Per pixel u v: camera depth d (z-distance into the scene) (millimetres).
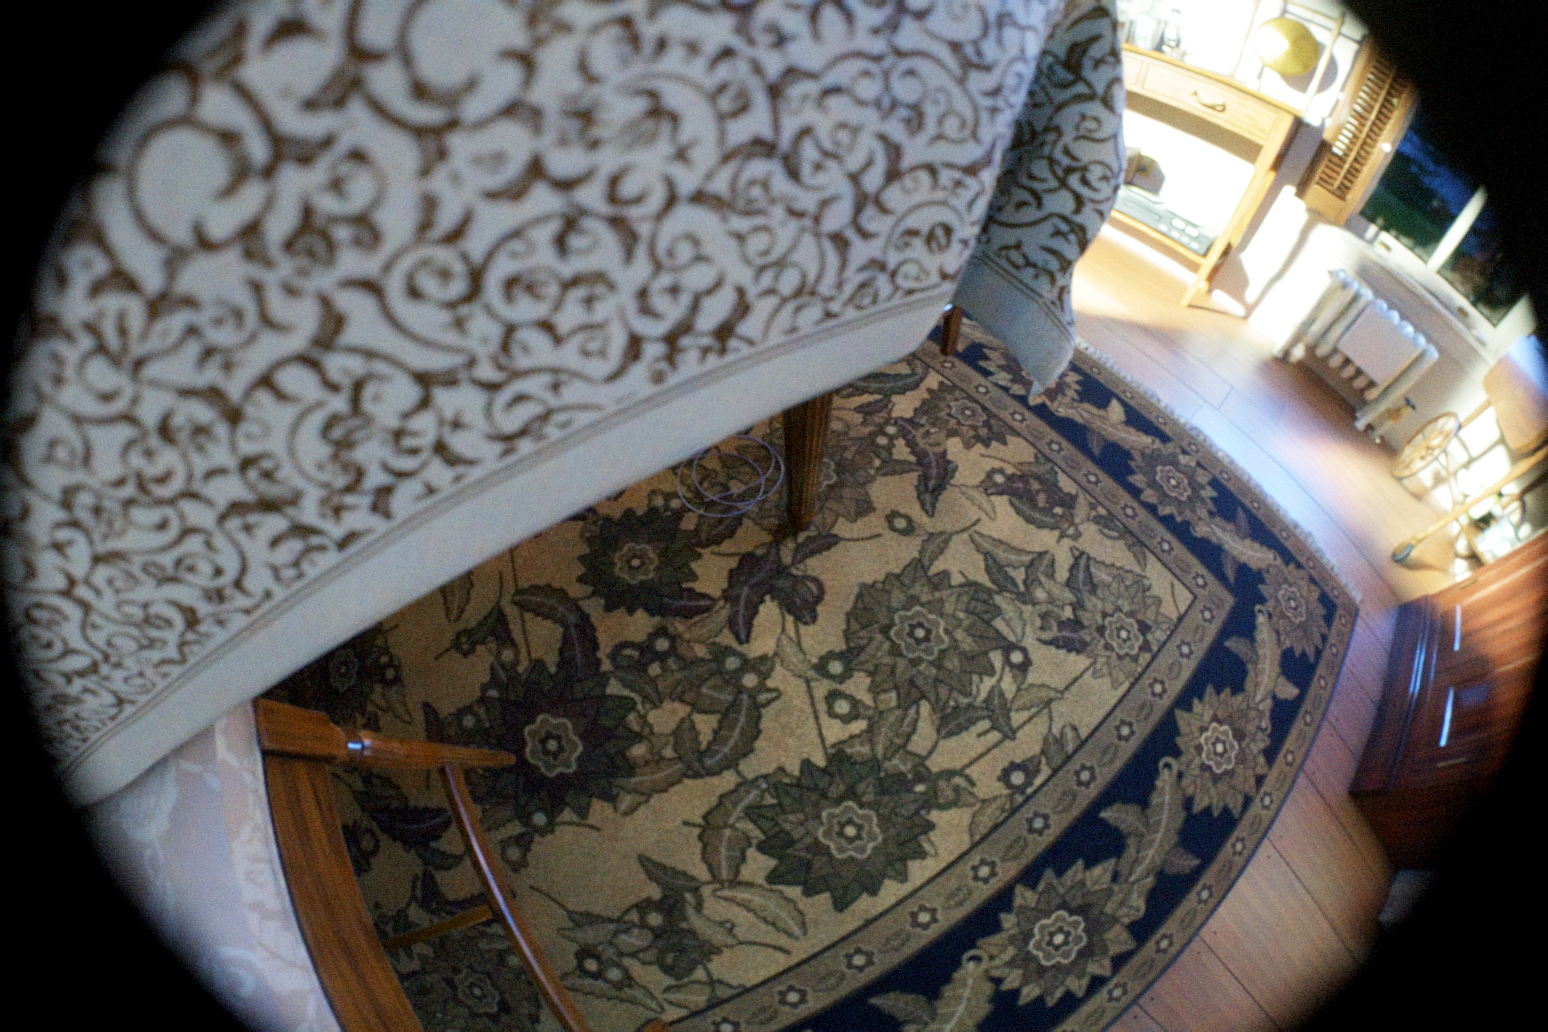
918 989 366
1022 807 504
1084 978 337
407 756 347
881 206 165
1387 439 897
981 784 528
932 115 136
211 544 97
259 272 67
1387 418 872
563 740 574
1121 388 958
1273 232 976
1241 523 736
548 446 172
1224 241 975
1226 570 680
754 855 490
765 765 560
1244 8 492
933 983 369
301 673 596
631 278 141
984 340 1044
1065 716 571
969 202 177
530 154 91
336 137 58
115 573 68
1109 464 828
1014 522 759
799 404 473
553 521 205
